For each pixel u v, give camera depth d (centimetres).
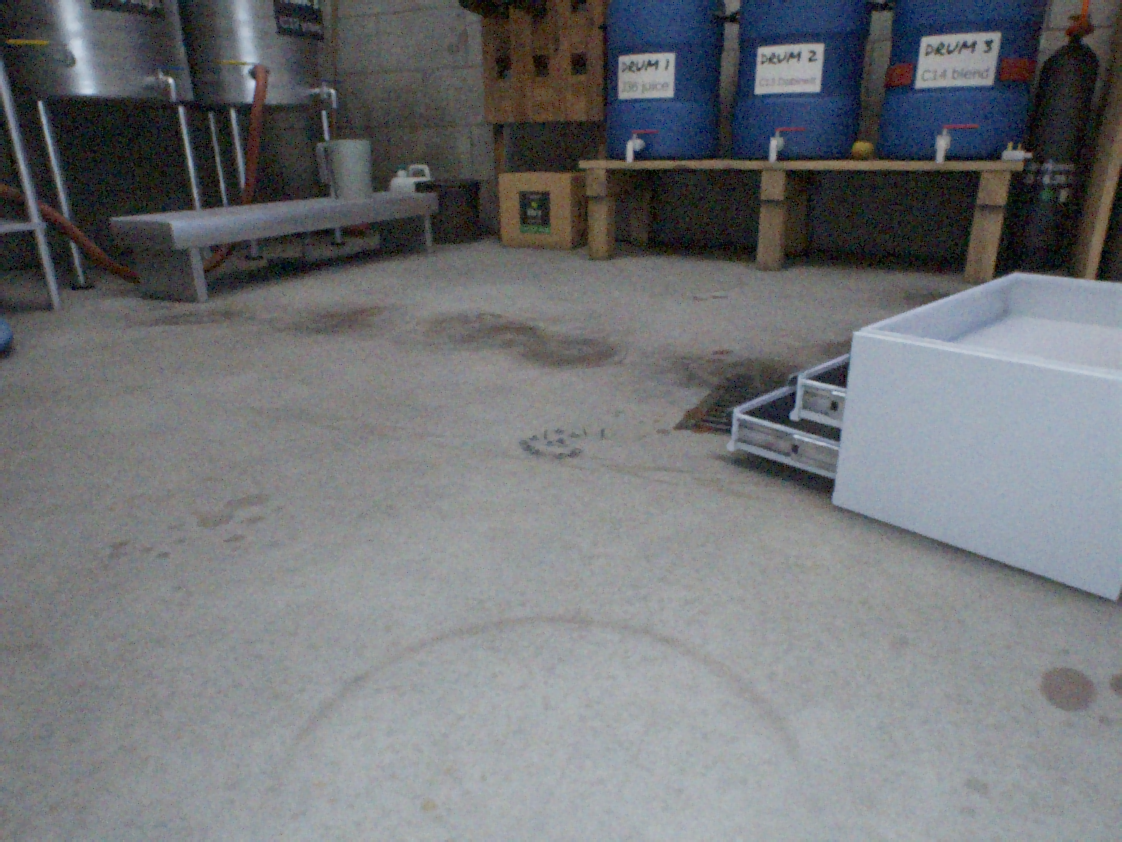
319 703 55.8
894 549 75.6
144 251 200.9
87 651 61.8
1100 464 64.8
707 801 47.1
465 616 65.8
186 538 79.4
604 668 59.1
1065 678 57.4
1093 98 223.7
